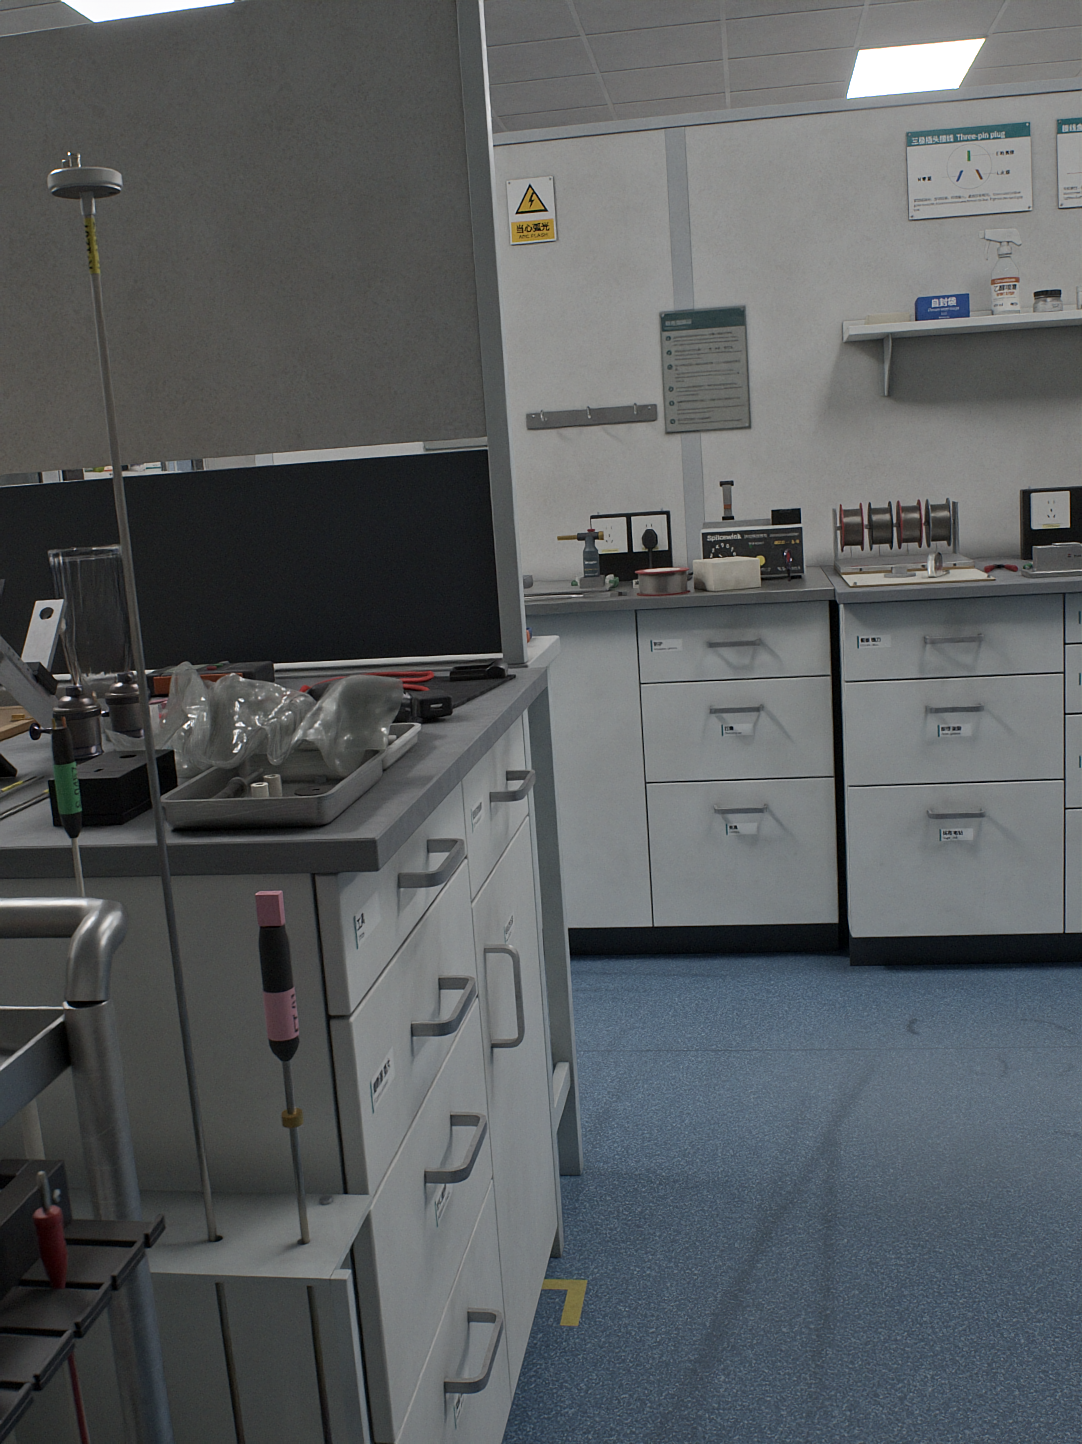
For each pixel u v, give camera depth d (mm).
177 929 1033
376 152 1774
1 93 1832
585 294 3566
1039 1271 1897
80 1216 1026
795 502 3580
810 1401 1667
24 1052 660
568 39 5977
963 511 3522
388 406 1830
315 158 1787
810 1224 2065
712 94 7014
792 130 3420
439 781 1186
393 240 1791
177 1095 1058
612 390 3599
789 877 3127
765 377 3536
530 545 3702
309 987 1026
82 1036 689
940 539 3394
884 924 3012
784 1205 2124
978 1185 2138
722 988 3036
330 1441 999
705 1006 2941
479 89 1736
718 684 3074
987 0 5758
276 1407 1096
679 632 3066
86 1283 587
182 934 1034
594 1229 2095
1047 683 2871
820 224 3450
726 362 3540
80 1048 690
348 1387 938
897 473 3529
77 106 1820
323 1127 1045
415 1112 1197
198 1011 1043
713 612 3048
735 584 3060
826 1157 2263
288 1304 1077
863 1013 2842
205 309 1843
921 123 3373
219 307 1840
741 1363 1750
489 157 1749
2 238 1867
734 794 3112
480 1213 1443
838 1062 2619
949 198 3389
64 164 858
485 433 1818
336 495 1887
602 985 3104
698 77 6702
